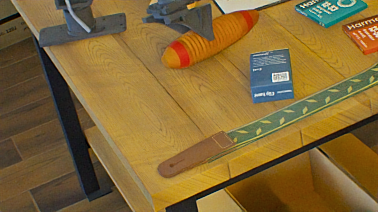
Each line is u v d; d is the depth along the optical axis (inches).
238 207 85.30
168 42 79.18
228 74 73.56
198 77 73.98
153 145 67.76
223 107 70.05
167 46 78.68
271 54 71.93
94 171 113.00
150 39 80.13
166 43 79.11
